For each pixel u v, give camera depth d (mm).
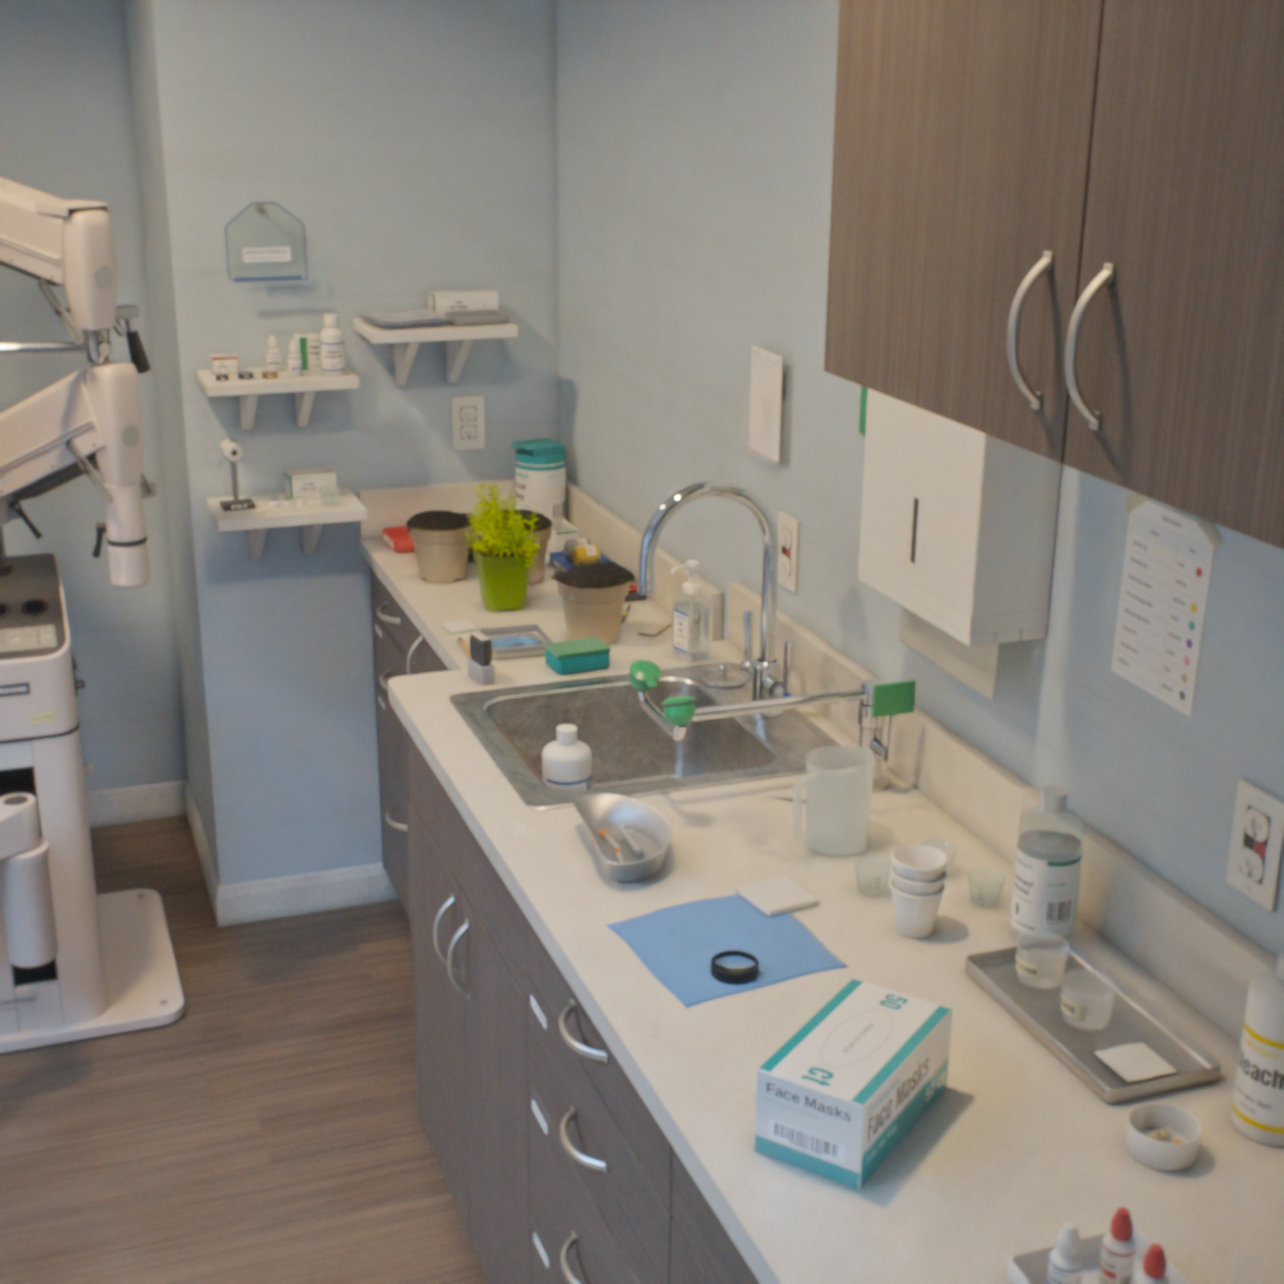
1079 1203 1493
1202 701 1769
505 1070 2329
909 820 2230
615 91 3197
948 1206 1488
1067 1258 1350
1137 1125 1584
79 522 4065
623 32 3127
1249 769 1711
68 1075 3262
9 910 3073
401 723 3510
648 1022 1763
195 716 3953
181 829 4284
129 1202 2907
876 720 2289
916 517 2074
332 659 3729
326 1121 3131
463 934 2486
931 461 2027
